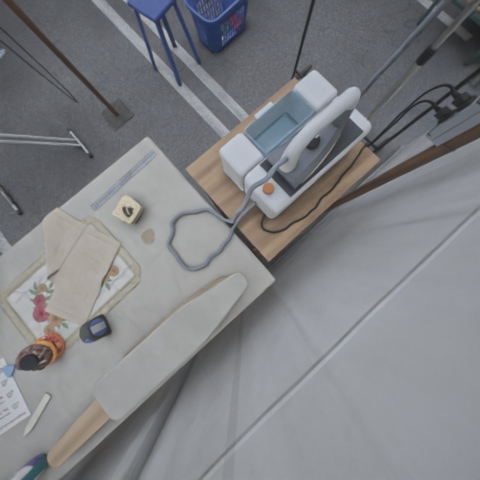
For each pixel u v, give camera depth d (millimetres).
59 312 558
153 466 438
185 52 1661
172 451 431
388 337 265
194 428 440
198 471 323
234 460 285
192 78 1634
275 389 342
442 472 142
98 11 1721
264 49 1652
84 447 521
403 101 1579
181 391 700
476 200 367
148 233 582
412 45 1633
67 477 873
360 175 591
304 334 415
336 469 188
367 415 206
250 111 1592
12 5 879
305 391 291
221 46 1617
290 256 1265
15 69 1671
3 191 1402
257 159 470
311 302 514
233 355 614
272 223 579
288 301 638
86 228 583
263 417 310
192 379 720
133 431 714
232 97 1608
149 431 532
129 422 854
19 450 523
